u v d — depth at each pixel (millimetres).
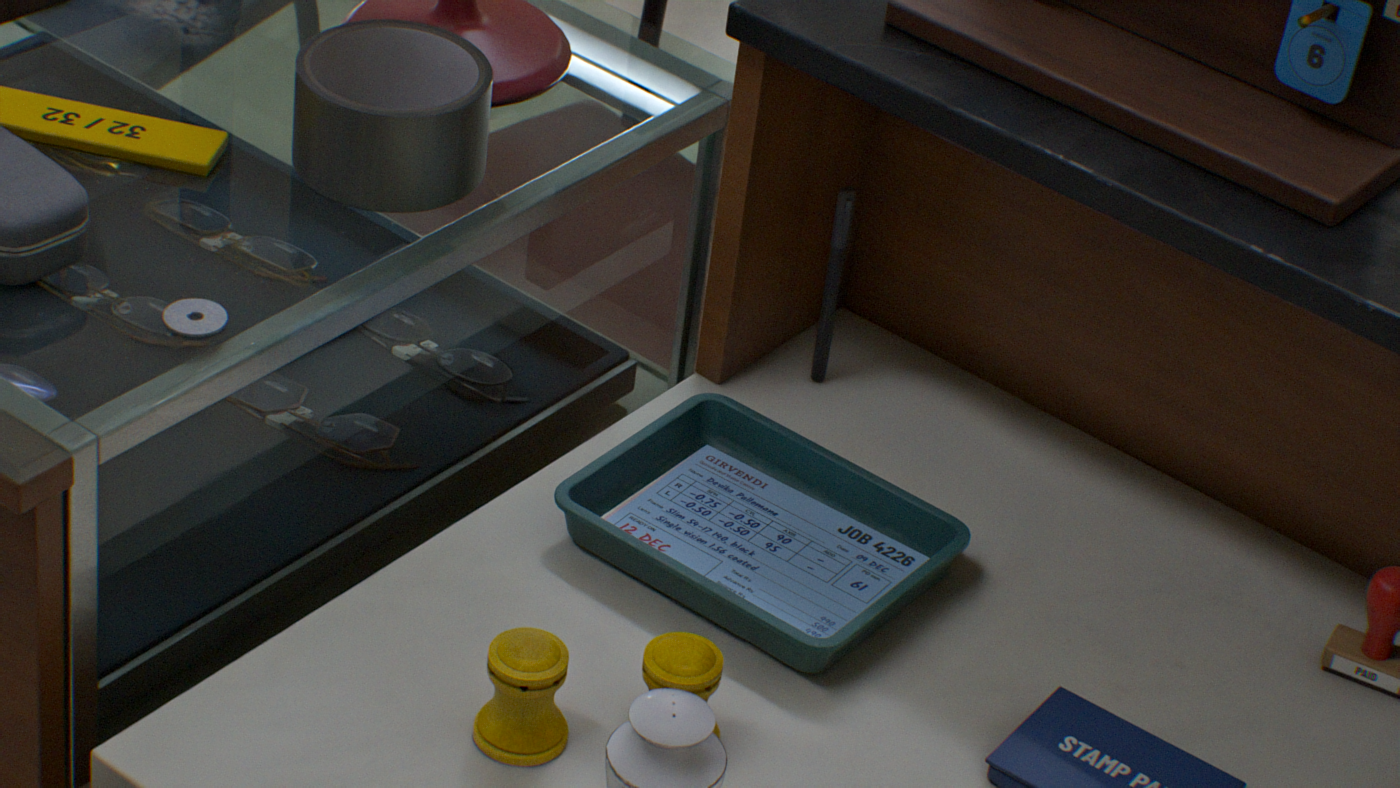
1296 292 1437
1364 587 1635
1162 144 1508
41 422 1412
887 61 1559
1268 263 1441
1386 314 1411
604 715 1482
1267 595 1620
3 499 1383
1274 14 1518
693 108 1721
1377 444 1604
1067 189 1500
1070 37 1568
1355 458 1617
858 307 1802
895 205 1752
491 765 1444
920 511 1602
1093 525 1655
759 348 1746
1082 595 1602
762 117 1632
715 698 1502
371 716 1464
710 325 1711
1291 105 1533
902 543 1612
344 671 1489
